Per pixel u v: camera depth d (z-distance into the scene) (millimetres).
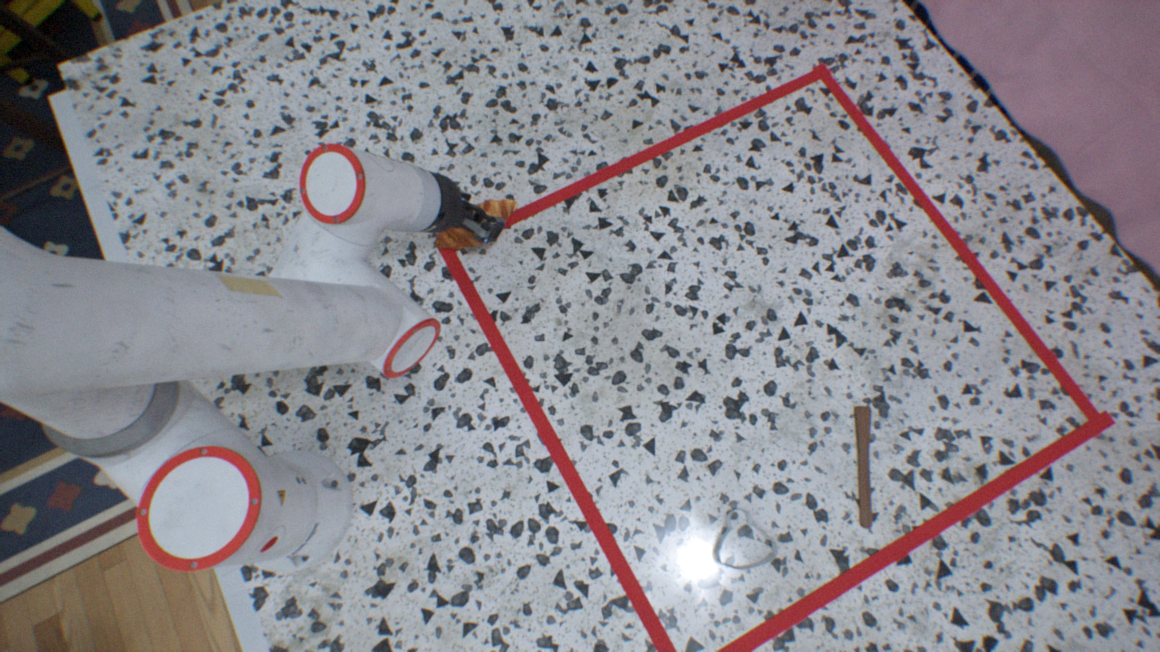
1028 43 916
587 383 849
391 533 787
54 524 1464
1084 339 876
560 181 943
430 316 647
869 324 879
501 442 823
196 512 591
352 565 775
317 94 986
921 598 771
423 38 1021
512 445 822
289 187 935
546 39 1023
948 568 782
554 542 786
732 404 842
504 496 803
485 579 772
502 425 830
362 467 812
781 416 838
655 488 808
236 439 654
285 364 486
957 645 756
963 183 950
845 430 833
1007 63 960
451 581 771
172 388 617
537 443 824
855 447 827
